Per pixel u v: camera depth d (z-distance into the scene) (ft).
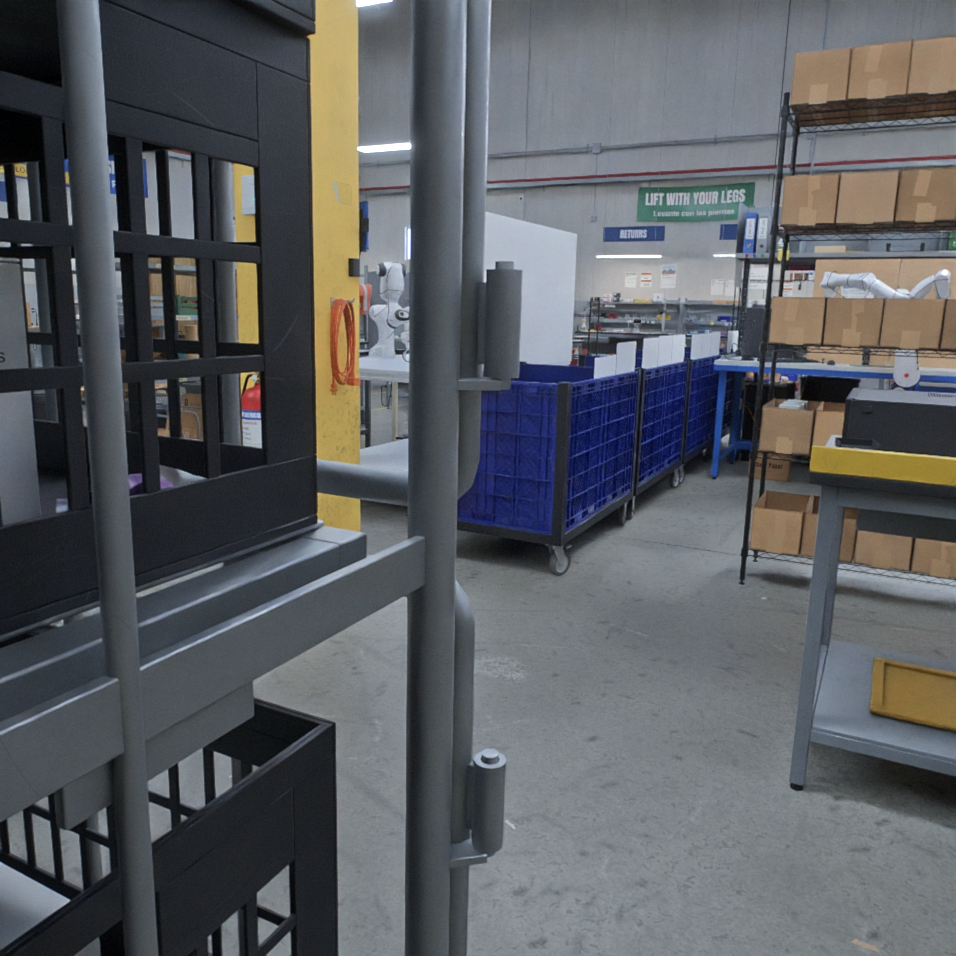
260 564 1.113
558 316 19.422
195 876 1.118
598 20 49.267
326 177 10.896
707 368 21.566
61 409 0.864
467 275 1.299
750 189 46.887
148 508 0.975
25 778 0.715
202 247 1.006
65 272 0.846
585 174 51.184
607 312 51.984
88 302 0.723
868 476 6.546
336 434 11.729
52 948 0.922
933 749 6.844
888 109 11.606
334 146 10.973
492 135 53.585
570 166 51.539
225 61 1.005
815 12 43.984
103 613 0.783
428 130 1.185
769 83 45.576
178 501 1.016
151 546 0.985
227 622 0.938
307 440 1.231
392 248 58.475
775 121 45.754
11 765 0.701
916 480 6.391
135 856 0.834
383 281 19.207
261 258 1.101
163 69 0.925
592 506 14.079
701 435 21.928
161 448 1.398
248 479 1.125
